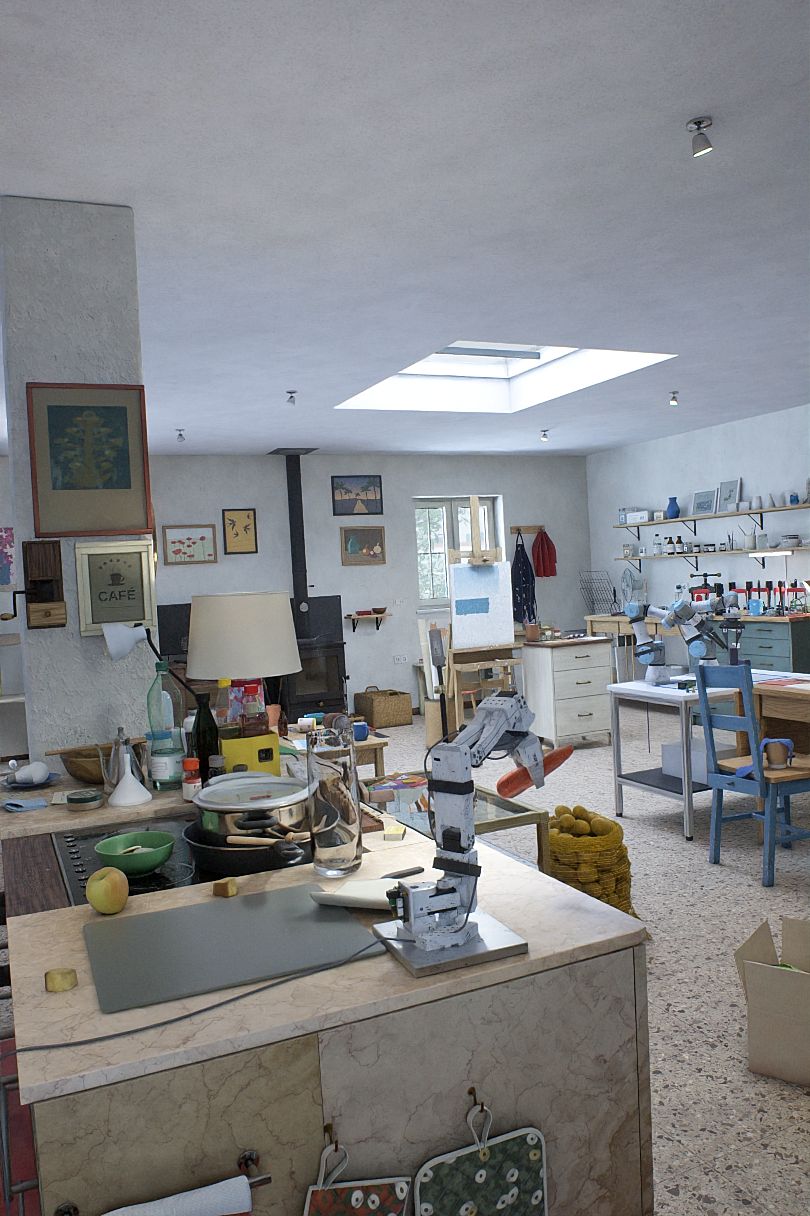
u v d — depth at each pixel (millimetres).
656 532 8770
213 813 1719
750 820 4677
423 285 3651
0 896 1920
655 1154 2057
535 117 2311
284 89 2109
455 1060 1154
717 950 3141
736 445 7764
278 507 8326
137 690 2725
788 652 6514
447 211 2903
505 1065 1184
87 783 2477
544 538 9419
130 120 2204
